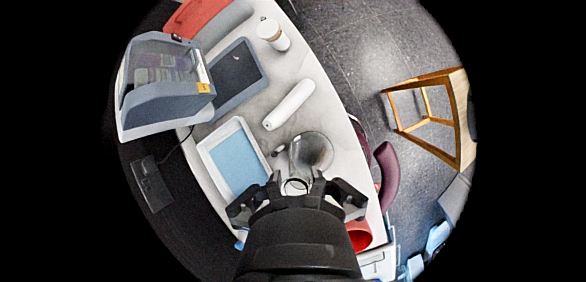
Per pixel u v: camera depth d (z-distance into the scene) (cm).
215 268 29.9
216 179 45.1
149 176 27.2
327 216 8.2
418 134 99.3
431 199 102.5
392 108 92.8
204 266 27.5
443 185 95.1
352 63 105.0
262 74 33.7
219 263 32.4
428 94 88.4
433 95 86.5
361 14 89.9
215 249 34.8
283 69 34.1
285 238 6.3
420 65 84.9
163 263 17.2
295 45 31.9
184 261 23.4
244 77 34.6
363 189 34.8
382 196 42.4
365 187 34.6
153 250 17.3
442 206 84.4
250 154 40.7
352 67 105.8
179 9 26.3
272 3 30.2
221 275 29.6
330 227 7.3
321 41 107.2
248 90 35.4
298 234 6.5
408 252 120.4
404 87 61.6
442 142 90.7
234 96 36.6
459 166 27.2
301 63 32.6
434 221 102.8
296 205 12.9
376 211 34.9
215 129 43.2
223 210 45.4
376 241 36.8
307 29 107.3
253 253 5.8
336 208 11.6
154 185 27.7
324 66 111.9
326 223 7.5
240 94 36.3
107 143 16.2
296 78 33.8
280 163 39.5
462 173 81.5
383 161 40.0
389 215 121.0
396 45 88.4
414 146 102.5
